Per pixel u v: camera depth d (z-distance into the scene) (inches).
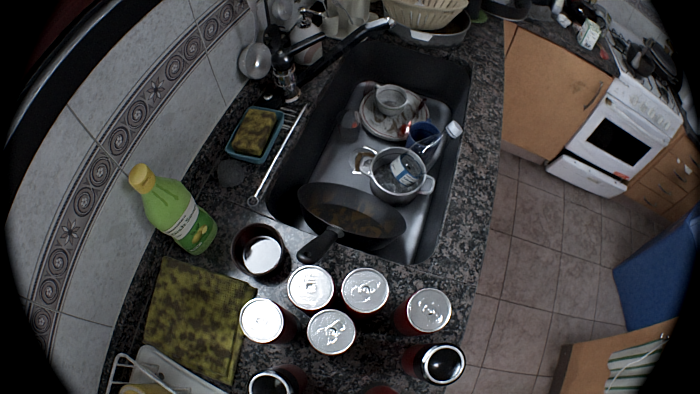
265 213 22.72
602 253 55.35
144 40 13.48
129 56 12.91
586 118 46.82
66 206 11.25
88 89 10.92
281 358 18.09
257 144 23.52
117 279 16.40
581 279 52.91
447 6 33.93
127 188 16.15
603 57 34.66
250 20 22.87
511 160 65.85
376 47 34.47
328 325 13.79
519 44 41.25
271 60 23.70
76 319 12.27
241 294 19.57
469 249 21.71
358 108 37.13
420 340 18.82
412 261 28.65
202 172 23.03
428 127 32.28
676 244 32.36
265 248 21.27
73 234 12.02
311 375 17.64
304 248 17.28
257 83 26.69
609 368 28.11
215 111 23.38
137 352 17.10
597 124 45.57
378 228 29.05
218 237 21.74
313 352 18.38
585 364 36.38
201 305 19.17
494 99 28.51
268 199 24.40
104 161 13.62
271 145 24.76
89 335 13.42
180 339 17.86
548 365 45.12
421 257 26.80
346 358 18.25
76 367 11.59
